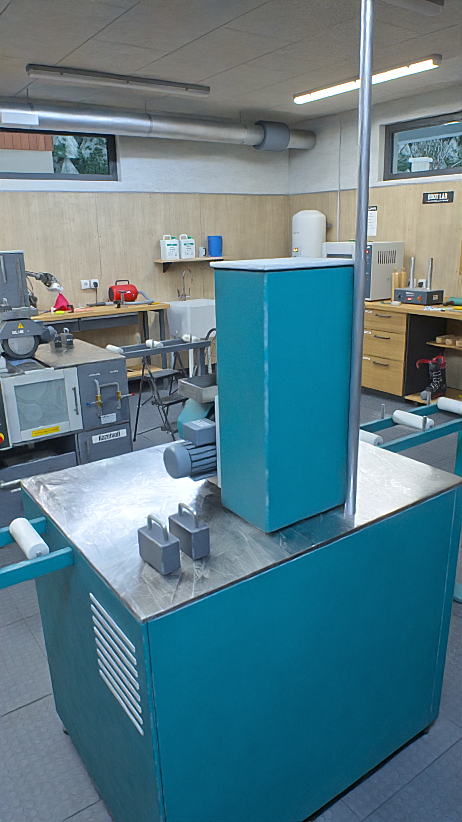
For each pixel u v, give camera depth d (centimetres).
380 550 141.9
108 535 133.2
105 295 592.2
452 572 165.8
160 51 388.1
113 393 330.4
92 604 127.6
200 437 143.3
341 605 137.9
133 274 604.7
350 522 136.5
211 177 631.0
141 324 623.6
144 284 614.6
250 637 121.8
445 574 163.6
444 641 173.1
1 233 520.2
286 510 133.5
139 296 614.5
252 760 132.2
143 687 110.2
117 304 552.6
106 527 136.9
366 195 118.2
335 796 158.1
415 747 179.9
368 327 553.7
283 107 577.4
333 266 124.9
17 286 332.5
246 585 117.4
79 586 133.5
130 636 110.4
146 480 162.7
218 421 142.4
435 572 160.1
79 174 557.1
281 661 129.7
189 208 624.4
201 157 618.3
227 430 136.9
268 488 128.6
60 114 480.8
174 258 609.8
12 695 204.9
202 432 143.3
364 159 116.0
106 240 579.1
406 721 171.4
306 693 138.2
